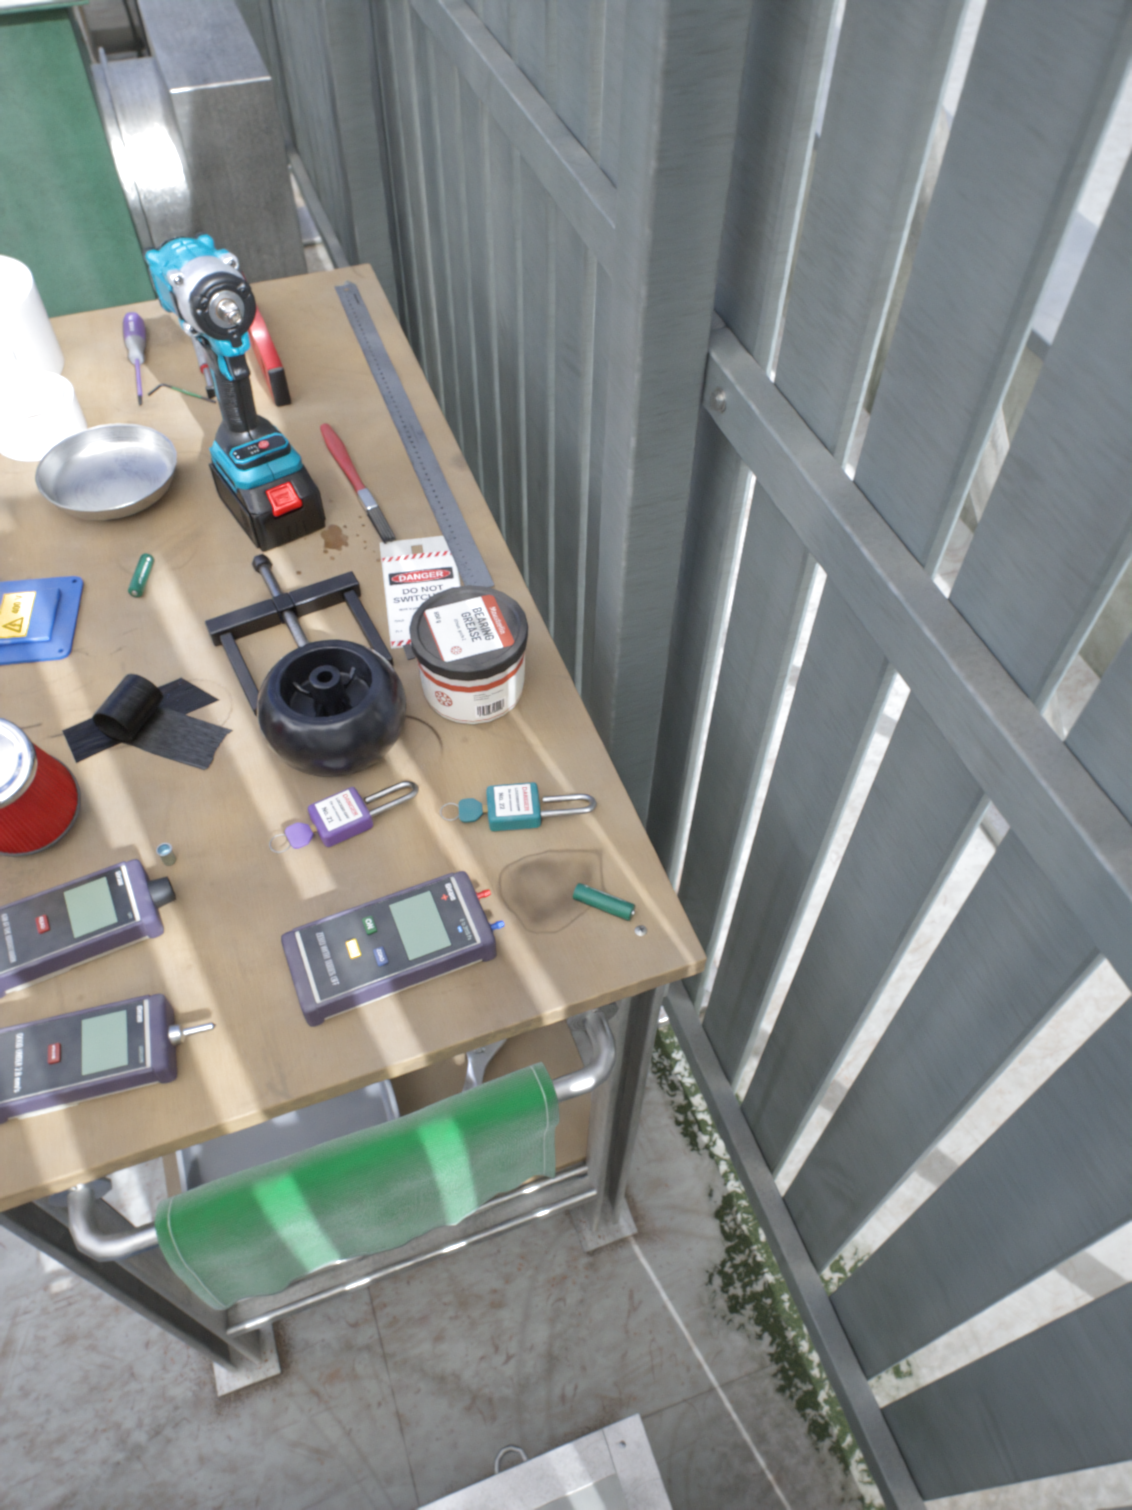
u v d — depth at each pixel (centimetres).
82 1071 75.3
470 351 170.7
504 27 115.9
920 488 67.2
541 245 123.7
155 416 125.2
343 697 92.2
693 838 129.3
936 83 57.5
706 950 137.1
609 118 96.5
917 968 177.2
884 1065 95.2
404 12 153.4
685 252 75.6
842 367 71.9
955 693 64.3
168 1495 133.0
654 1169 157.3
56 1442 136.2
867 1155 104.4
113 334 135.2
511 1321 145.1
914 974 176.6
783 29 67.9
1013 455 58.4
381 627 105.5
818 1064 110.3
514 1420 138.3
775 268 77.3
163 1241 75.7
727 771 112.4
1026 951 69.8
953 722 65.3
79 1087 74.7
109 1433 136.8
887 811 82.3
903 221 63.5
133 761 95.3
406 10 153.1
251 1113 76.8
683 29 64.2
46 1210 81.8
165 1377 140.6
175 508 115.6
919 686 67.8
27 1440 136.2
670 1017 150.9
